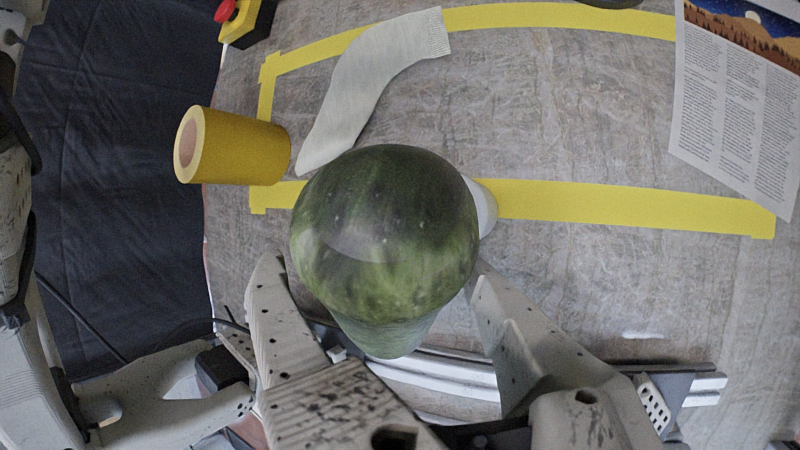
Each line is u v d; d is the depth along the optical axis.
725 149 0.121
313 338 0.056
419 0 0.234
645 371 0.140
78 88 0.180
